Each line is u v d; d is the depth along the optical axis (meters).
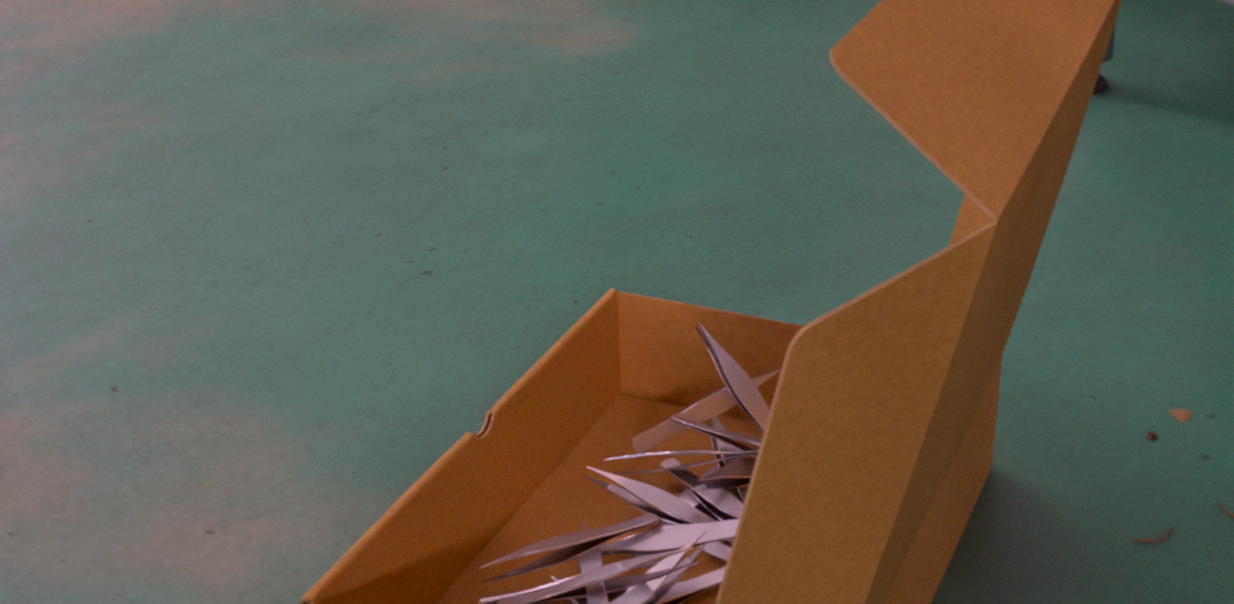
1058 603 0.737
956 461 0.736
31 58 1.664
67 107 1.494
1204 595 0.731
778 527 0.459
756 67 1.479
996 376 0.805
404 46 1.596
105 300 1.092
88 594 0.777
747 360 0.887
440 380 0.967
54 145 1.396
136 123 1.434
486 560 0.794
